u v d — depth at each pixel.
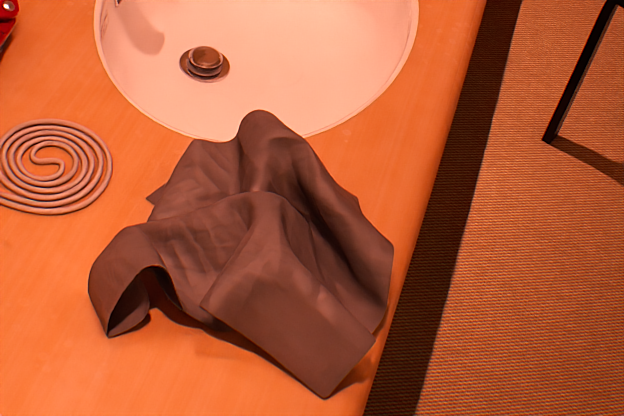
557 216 2.173
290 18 1.541
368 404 1.764
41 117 1.139
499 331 1.927
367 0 1.541
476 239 2.089
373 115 1.235
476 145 2.291
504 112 2.386
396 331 1.891
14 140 1.102
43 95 1.163
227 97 1.403
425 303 1.949
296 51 1.493
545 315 1.972
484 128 2.335
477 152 2.275
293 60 1.479
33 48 1.216
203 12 1.514
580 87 2.498
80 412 0.885
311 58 1.487
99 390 0.906
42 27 1.245
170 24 1.478
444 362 1.856
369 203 1.132
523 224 2.140
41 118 1.137
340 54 1.498
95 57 1.224
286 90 1.432
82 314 0.963
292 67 1.468
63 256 1.008
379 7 1.520
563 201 2.208
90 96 1.176
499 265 2.048
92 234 1.035
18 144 1.097
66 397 0.894
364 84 1.447
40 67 1.195
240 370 0.949
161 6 1.488
